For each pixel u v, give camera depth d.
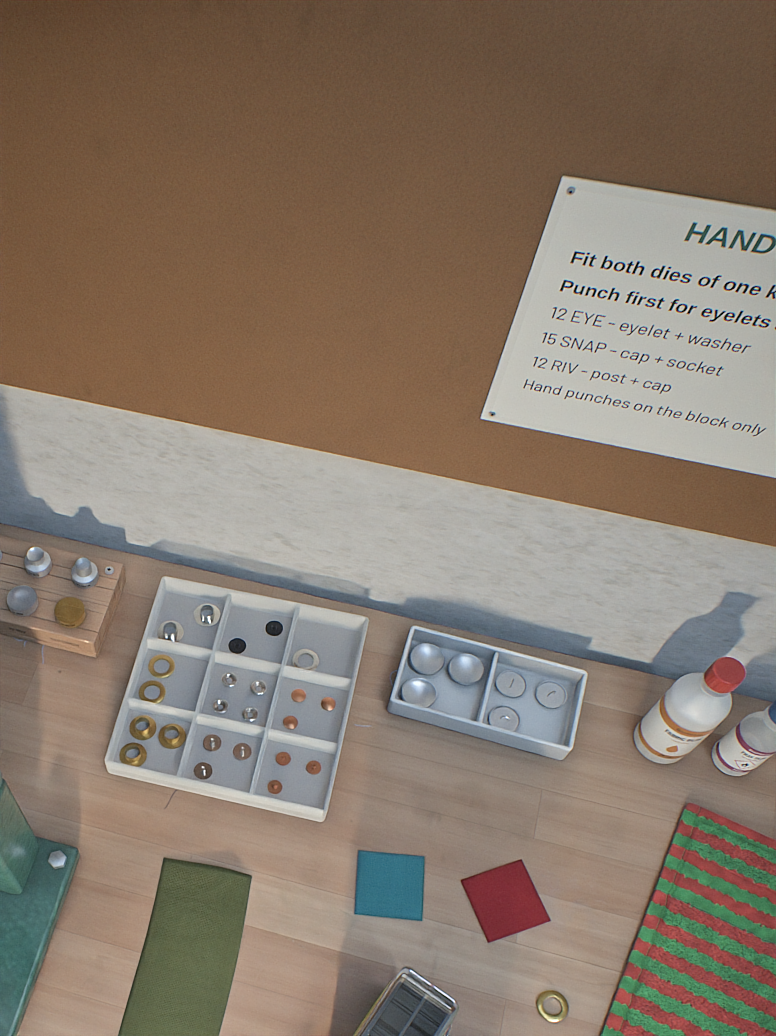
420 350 0.575
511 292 0.524
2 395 0.743
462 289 0.531
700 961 0.706
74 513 0.856
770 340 0.503
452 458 0.645
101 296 0.608
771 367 0.517
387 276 0.537
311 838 0.757
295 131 0.479
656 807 0.757
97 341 0.643
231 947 0.725
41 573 0.823
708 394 0.543
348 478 0.714
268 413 0.657
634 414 0.569
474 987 0.709
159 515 0.822
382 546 0.773
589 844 0.747
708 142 0.430
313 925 0.731
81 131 0.512
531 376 0.566
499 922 0.725
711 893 0.725
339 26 0.431
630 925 0.722
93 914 0.741
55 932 0.736
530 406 0.586
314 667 0.809
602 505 0.643
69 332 0.643
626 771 0.769
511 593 0.778
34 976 0.711
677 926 0.716
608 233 0.478
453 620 0.834
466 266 0.518
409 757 0.780
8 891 0.722
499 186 0.474
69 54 0.478
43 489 0.837
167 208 0.539
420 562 0.777
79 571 0.807
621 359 0.539
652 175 0.449
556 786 0.766
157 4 0.445
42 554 0.816
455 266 0.519
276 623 0.825
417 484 0.698
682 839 0.741
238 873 0.746
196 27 0.449
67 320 0.634
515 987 0.708
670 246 0.475
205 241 0.551
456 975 0.713
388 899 0.735
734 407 0.545
